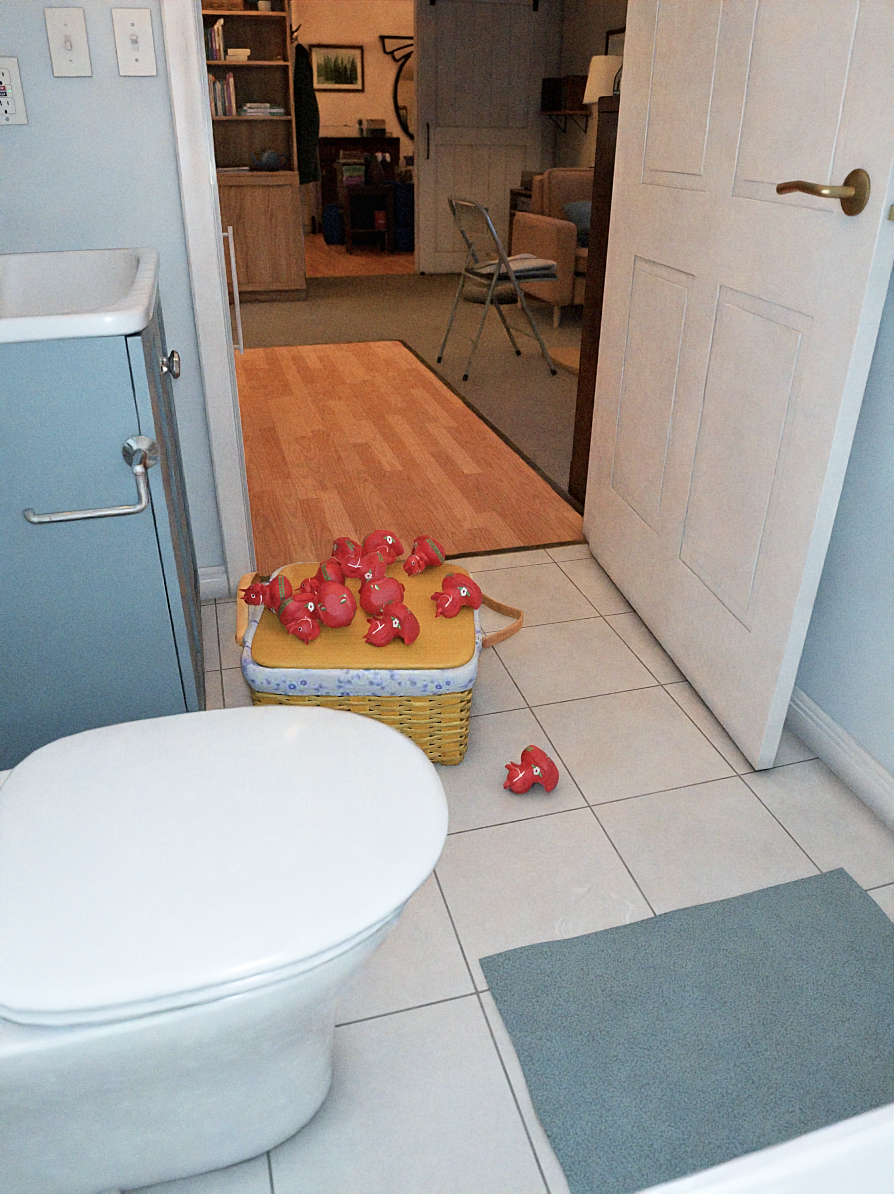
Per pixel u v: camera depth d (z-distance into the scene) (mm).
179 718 964
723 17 1423
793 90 1249
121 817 817
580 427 2590
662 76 1664
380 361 4277
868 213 1115
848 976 1165
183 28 1541
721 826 1432
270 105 5238
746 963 1185
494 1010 1125
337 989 797
